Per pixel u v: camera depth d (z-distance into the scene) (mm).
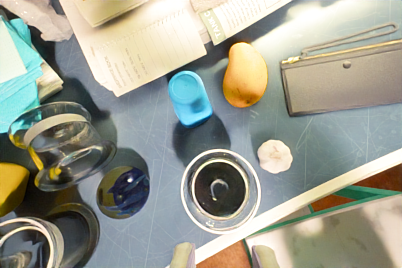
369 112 332
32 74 320
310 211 952
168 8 356
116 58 339
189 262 114
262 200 318
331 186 314
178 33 339
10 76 300
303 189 316
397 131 323
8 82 313
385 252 445
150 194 334
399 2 364
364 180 1099
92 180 348
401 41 347
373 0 369
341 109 335
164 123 358
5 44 313
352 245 451
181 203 327
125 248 321
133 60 336
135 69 335
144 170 343
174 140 350
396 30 353
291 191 317
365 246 449
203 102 283
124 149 354
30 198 351
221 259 1077
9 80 307
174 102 265
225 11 340
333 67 345
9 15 428
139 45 341
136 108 368
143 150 351
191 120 316
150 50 337
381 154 318
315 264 449
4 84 306
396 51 342
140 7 361
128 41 344
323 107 333
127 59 337
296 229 464
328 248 453
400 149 318
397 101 328
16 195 328
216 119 351
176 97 260
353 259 446
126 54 339
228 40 380
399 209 459
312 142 329
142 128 359
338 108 333
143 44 341
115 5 336
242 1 340
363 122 329
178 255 120
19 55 310
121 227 328
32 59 310
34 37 415
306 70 348
